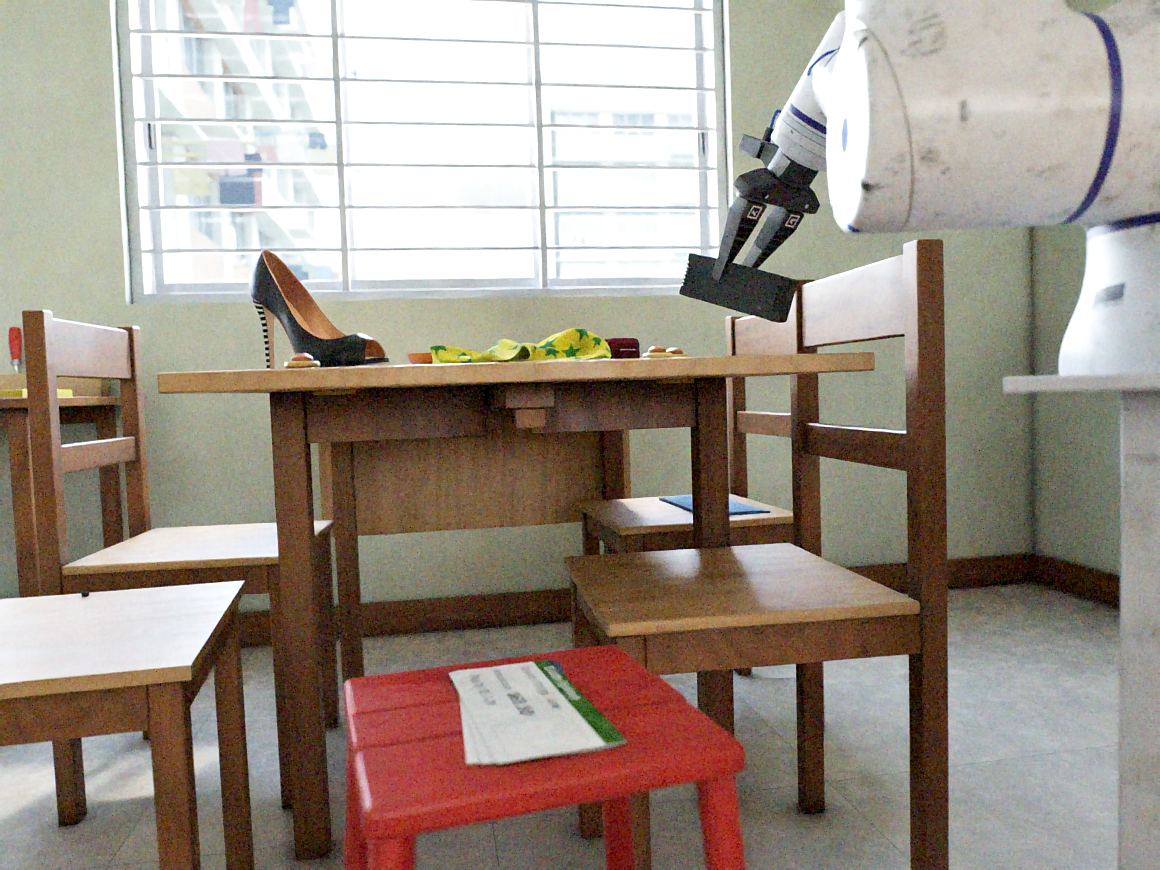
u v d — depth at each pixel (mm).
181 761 872
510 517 2220
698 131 2716
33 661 892
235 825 1237
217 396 2445
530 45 2607
